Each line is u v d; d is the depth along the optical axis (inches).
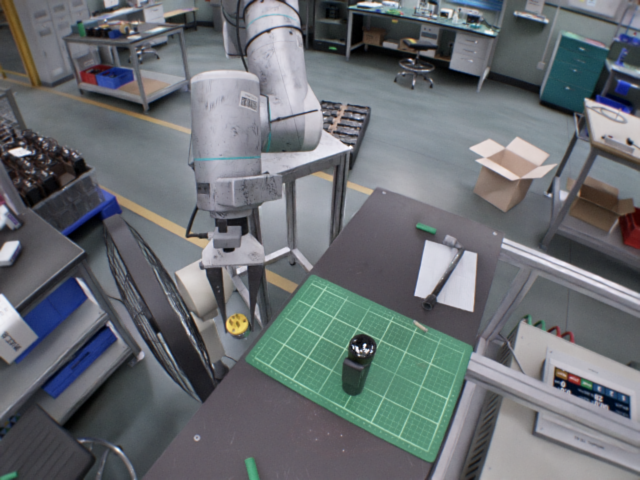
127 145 125.10
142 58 206.07
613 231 84.41
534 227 97.40
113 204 93.80
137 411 58.75
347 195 105.01
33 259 44.84
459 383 23.82
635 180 120.83
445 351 25.65
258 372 24.36
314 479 19.46
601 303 77.79
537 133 142.28
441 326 27.34
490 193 103.27
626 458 24.65
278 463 20.07
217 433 21.19
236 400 22.84
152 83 152.16
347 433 21.50
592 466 26.04
